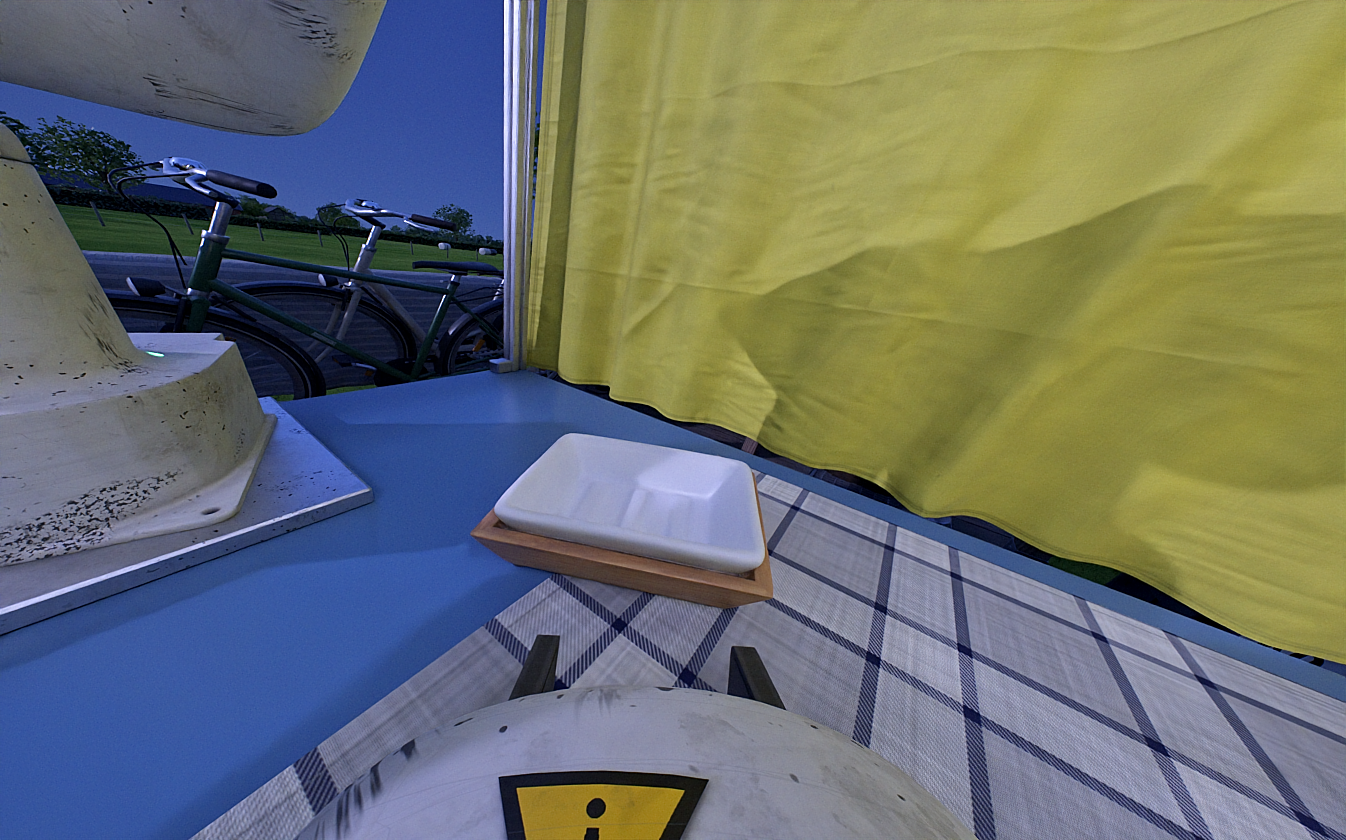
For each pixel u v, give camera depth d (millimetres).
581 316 394
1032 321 203
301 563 160
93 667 116
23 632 123
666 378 363
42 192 131
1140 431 197
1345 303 153
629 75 294
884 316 244
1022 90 183
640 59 290
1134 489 204
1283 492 179
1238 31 147
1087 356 197
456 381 395
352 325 1406
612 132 313
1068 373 201
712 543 171
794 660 145
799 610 168
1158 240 166
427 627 141
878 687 139
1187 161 157
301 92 137
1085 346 192
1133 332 192
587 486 210
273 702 113
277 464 206
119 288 1059
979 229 214
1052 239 198
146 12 113
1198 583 200
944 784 113
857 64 220
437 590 156
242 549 163
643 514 190
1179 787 120
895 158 216
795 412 299
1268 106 143
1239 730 140
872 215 230
